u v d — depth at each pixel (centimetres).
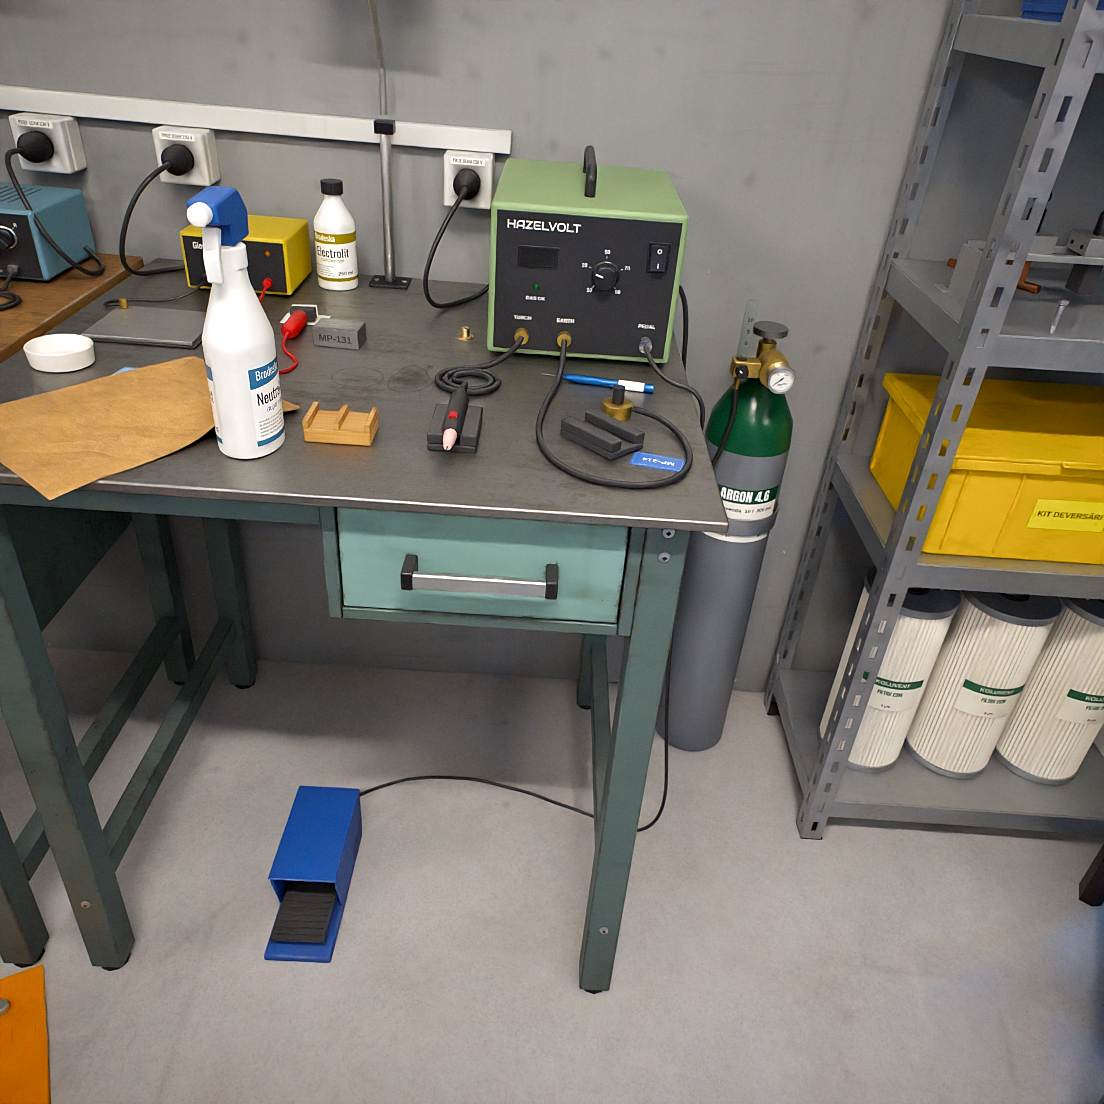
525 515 85.1
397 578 93.1
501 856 153.7
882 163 135.7
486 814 161.1
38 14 127.2
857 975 140.0
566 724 181.8
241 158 136.7
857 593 179.1
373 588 93.8
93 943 128.6
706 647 162.7
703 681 167.1
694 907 148.0
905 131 133.3
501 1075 123.8
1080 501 126.1
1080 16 92.1
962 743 158.9
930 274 132.7
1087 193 137.7
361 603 94.9
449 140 133.1
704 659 164.2
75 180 139.0
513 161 129.3
